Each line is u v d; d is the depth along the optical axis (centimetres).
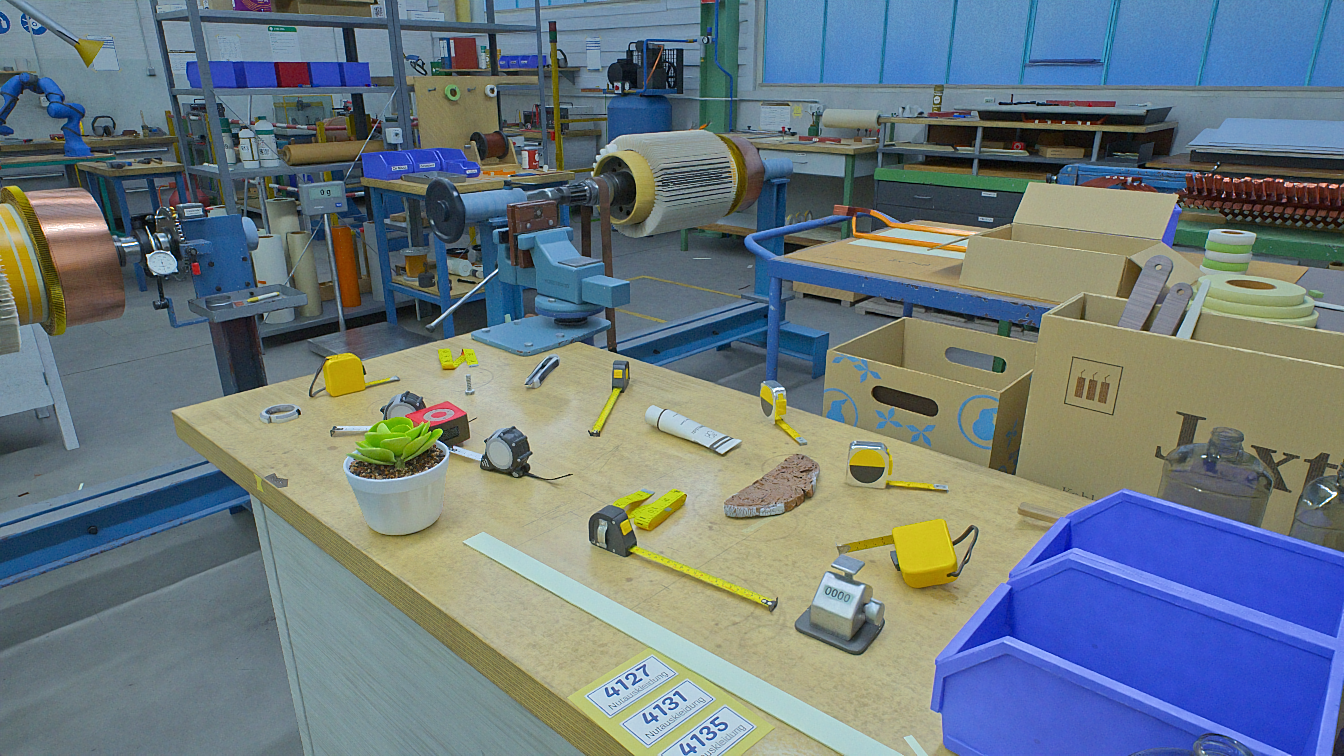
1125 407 106.0
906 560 85.7
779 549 93.4
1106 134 506.6
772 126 677.1
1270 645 60.8
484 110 479.2
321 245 697.9
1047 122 467.7
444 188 258.2
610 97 792.6
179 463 230.5
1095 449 110.0
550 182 449.6
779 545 94.2
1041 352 111.5
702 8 674.7
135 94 760.2
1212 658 63.7
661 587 86.6
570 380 145.2
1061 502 103.5
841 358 133.9
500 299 281.0
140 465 304.6
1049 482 115.6
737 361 413.4
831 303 517.5
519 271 179.3
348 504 103.4
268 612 221.0
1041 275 167.8
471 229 693.7
